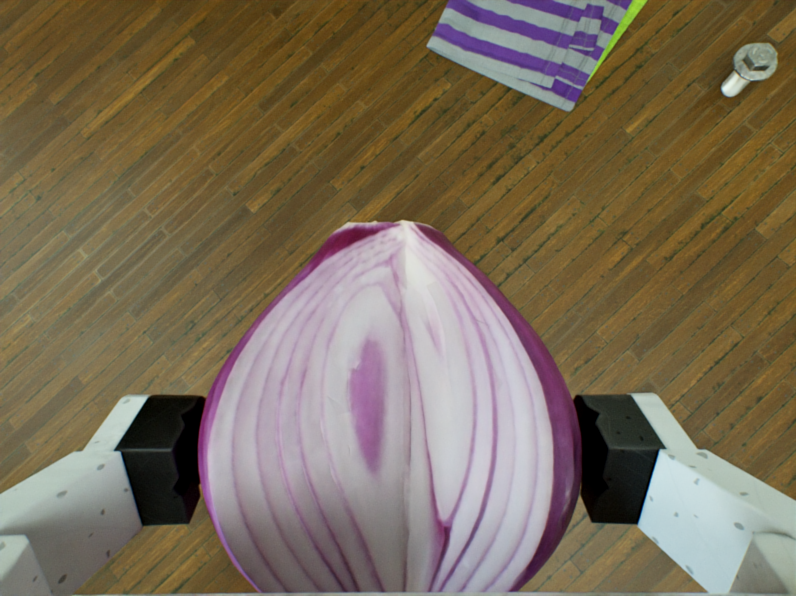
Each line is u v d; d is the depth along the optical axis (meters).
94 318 0.441
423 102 0.440
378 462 0.098
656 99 0.418
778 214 0.393
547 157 0.420
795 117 0.404
